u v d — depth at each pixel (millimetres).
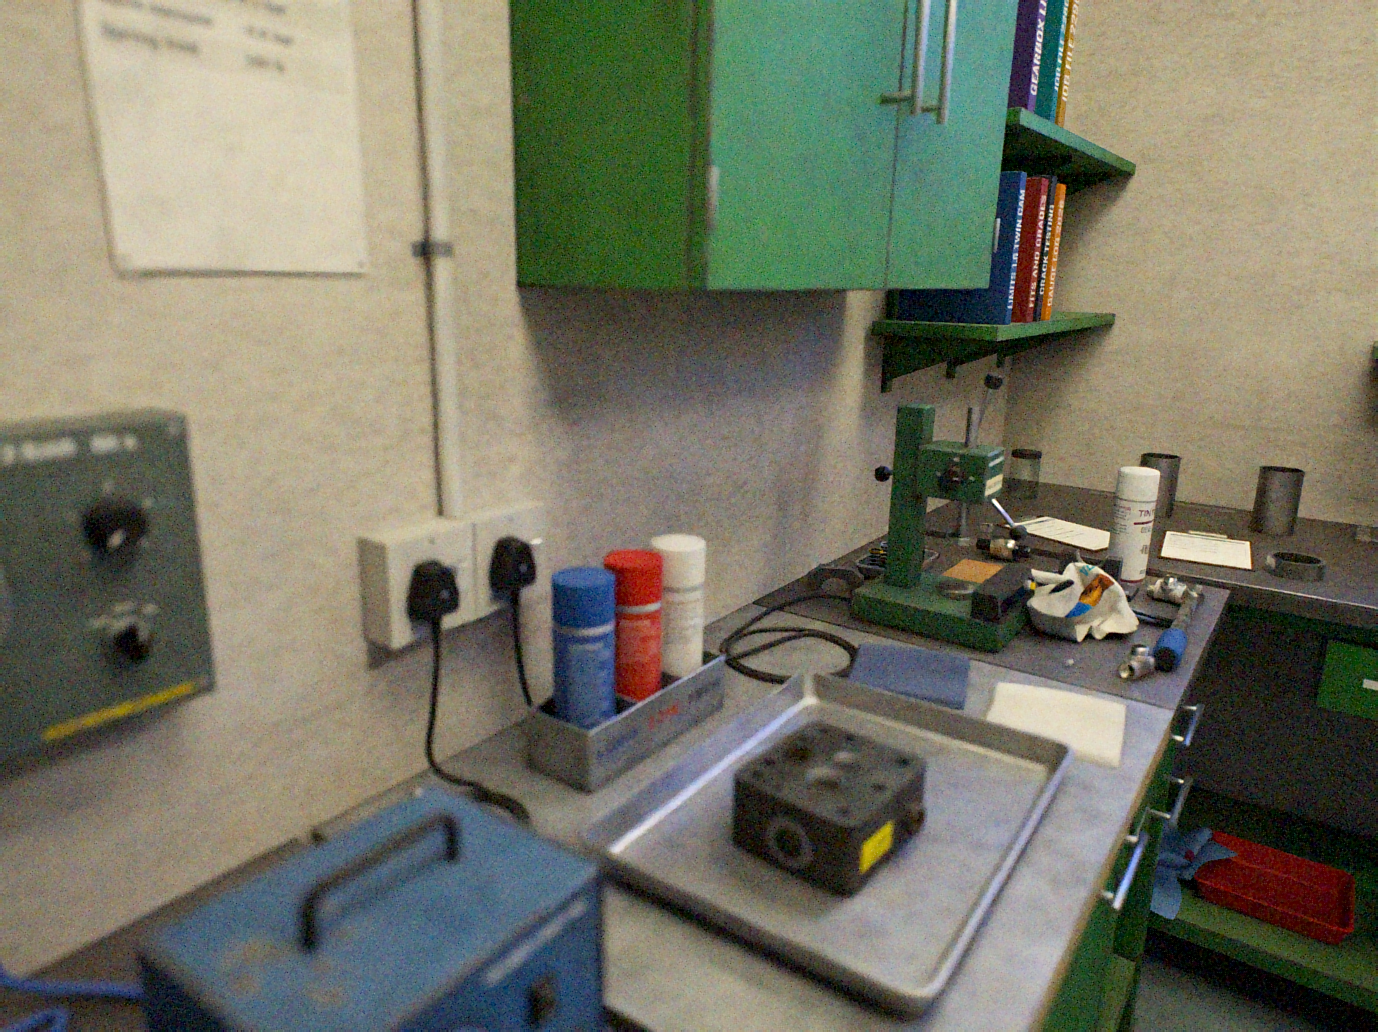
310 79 764
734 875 821
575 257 930
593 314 1093
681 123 829
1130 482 1600
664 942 741
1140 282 2236
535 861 589
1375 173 1950
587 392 1106
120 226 667
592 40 868
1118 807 945
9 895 684
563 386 1070
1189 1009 1885
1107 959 1333
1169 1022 1851
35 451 606
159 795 761
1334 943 1808
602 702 959
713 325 1299
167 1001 504
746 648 1324
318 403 819
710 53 802
